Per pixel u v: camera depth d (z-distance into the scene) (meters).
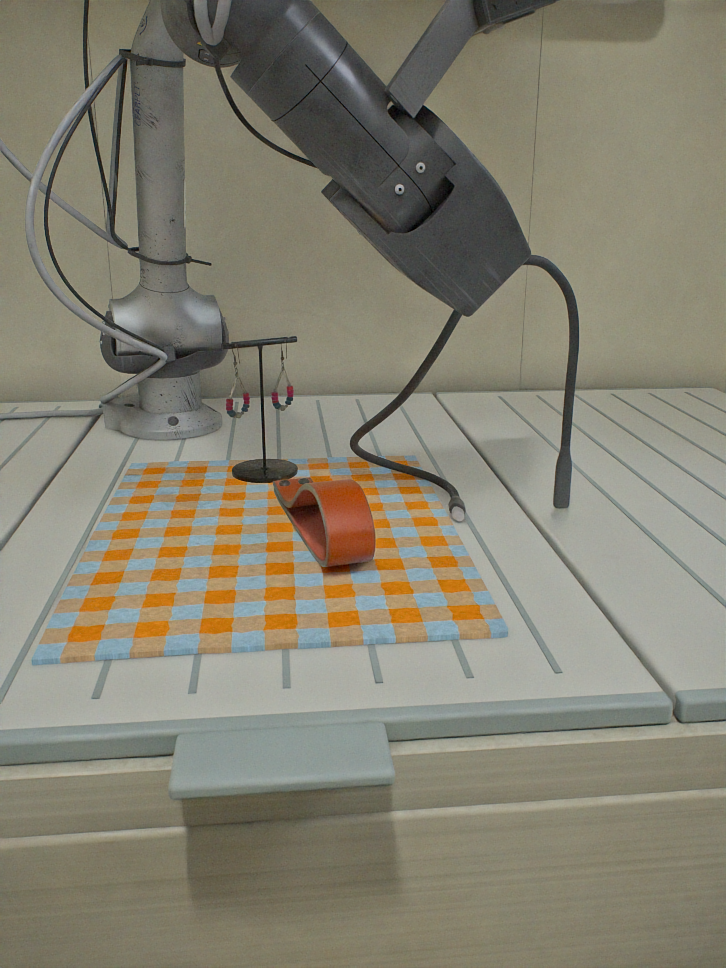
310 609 0.513
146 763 0.404
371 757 0.389
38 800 0.400
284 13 0.489
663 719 0.431
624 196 1.032
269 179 0.984
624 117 1.003
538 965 0.464
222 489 0.714
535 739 0.422
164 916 0.427
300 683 0.444
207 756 0.389
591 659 0.467
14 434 0.887
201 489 0.715
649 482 0.746
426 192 0.536
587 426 0.922
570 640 0.487
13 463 0.794
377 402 1.022
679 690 0.439
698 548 0.611
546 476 0.762
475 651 0.475
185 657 0.468
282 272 1.020
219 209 0.989
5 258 0.983
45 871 0.411
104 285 1.004
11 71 0.922
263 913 0.433
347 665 0.461
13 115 0.936
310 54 0.497
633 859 0.446
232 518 0.653
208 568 0.567
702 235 1.058
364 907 0.438
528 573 0.571
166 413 0.879
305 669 0.457
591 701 0.428
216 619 0.501
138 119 0.753
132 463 0.783
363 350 1.061
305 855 0.424
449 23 0.495
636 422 0.938
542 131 0.998
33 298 1.000
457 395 1.057
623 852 0.444
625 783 0.433
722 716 0.435
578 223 1.037
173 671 0.454
